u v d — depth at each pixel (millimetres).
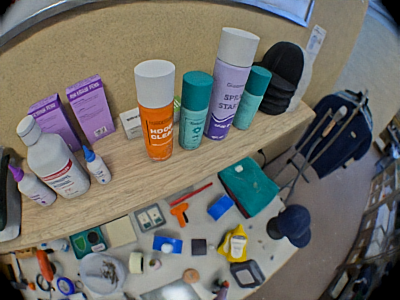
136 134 368
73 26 185
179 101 417
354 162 2546
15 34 97
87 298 434
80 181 245
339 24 575
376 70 1225
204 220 851
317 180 2160
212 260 712
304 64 381
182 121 310
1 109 163
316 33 554
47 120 227
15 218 168
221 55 243
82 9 171
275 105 472
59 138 193
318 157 1212
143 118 250
